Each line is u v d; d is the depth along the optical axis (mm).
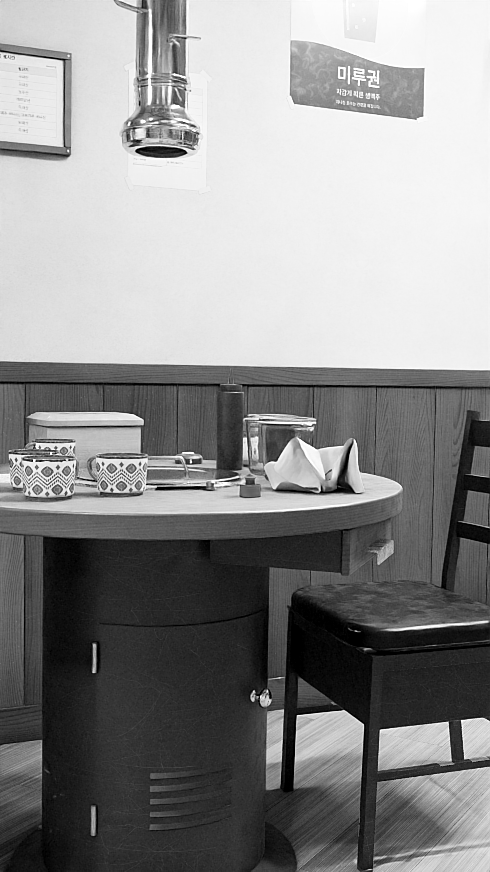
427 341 2942
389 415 2910
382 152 2848
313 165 2769
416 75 2875
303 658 2226
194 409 2680
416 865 1939
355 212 2827
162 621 1699
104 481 1623
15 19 2443
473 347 3004
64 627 1757
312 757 2477
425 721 1957
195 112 2630
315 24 2745
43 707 1847
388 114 2848
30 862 1871
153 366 2624
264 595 1843
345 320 2835
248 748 1800
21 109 2449
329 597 2145
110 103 2544
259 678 1825
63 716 1767
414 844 2026
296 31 2725
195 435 2686
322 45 2757
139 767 1709
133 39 2557
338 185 2802
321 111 2769
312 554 1629
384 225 2865
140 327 2608
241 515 1473
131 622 1699
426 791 2285
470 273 2985
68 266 2528
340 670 2047
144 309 2610
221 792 1753
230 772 1767
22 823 2093
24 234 2481
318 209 2783
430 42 2887
